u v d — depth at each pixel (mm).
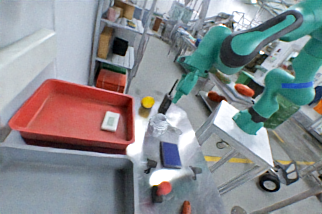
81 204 314
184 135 646
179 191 434
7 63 282
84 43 1128
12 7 310
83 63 1256
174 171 482
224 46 382
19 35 363
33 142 375
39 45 394
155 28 7984
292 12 343
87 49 1293
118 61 1666
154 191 390
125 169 409
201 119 2587
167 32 6302
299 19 340
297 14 341
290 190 2024
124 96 603
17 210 260
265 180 1772
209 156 1930
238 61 371
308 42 524
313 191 905
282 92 672
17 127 331
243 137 777
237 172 1896
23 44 349
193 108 2784
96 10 1278
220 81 2756
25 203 274
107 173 390
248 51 353
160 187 351
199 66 469
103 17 1311
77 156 348
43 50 424
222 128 761
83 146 426
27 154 315
